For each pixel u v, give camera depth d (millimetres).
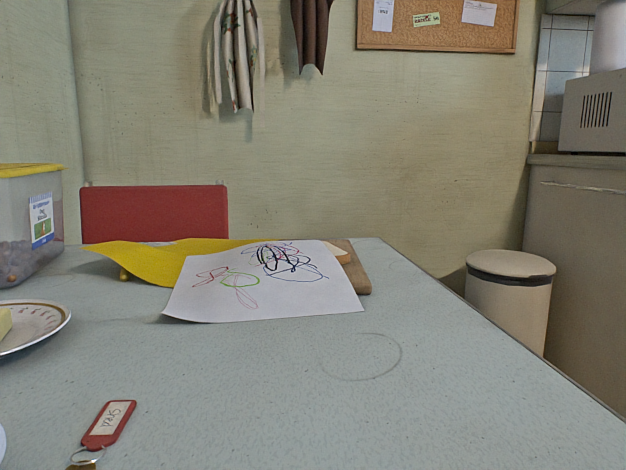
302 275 517
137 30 1405
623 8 1327
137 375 328
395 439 257
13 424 269
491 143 1632
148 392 306
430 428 267
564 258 1490
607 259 1304
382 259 668
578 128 1463
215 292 488
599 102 1370
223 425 270
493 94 1594
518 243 1731
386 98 1549
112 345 378
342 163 1577
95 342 383
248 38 1394
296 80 1498
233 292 484
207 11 1419
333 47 1491
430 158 1614
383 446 251
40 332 382
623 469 232
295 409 286
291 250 599
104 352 365
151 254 628
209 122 1491
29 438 257
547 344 1588
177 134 1486
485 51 1545
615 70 1305
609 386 1306
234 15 1388
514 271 1343
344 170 1583
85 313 450
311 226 1611
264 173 1550
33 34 1149
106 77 1422
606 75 1339
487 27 1533
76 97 1420
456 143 1615
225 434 261
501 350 370
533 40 1572
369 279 568
